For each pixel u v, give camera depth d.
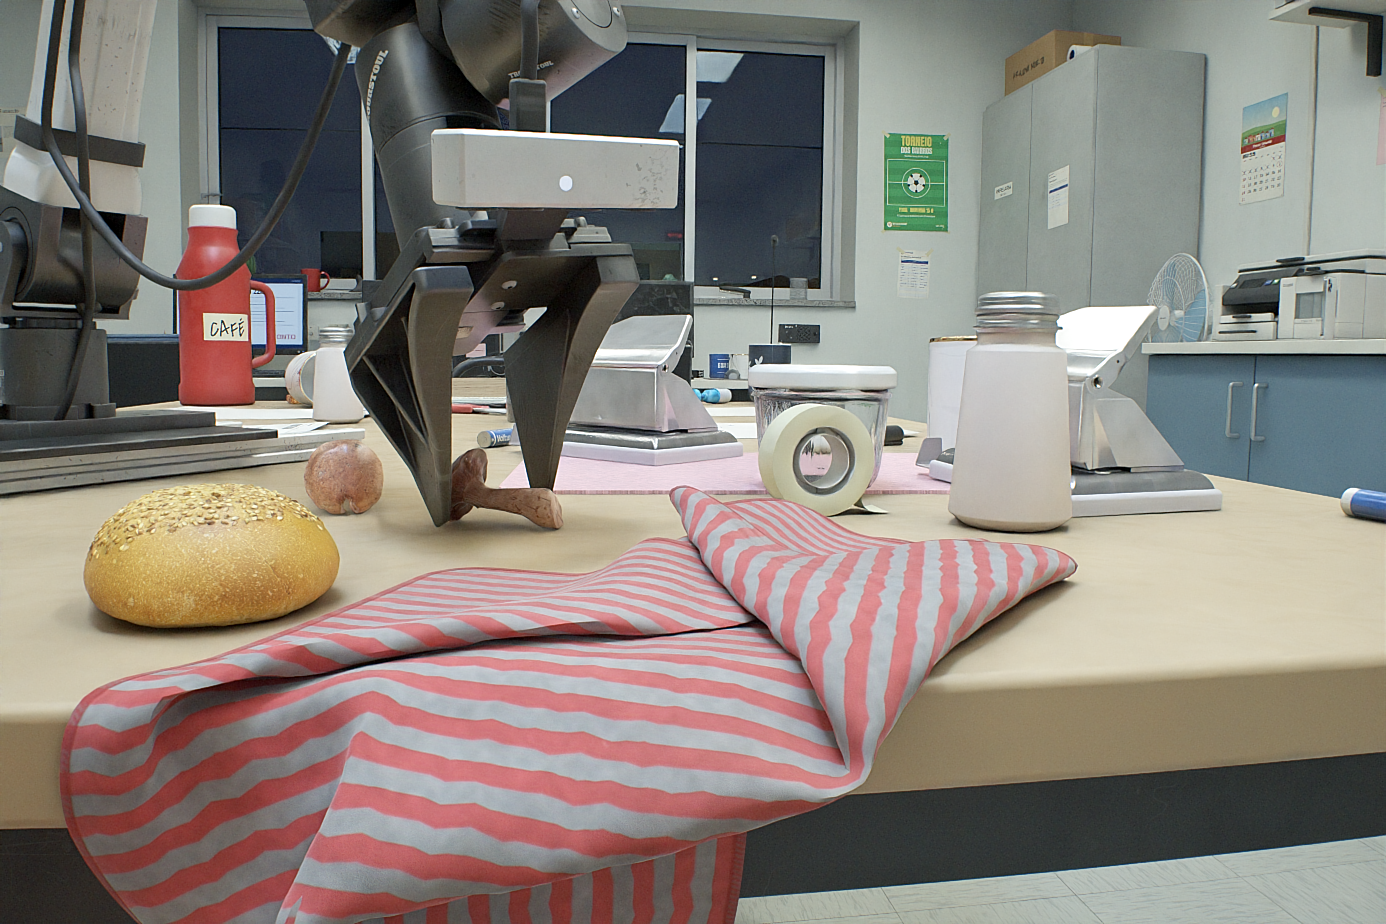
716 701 0.219
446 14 0.385
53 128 0.534
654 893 0.233
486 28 0.375
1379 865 1.556
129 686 0.209
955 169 4.216
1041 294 0.430
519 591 0.313
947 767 0.237
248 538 0.270
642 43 4.193
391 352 0.410
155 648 0.249
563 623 0.241
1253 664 0.248
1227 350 2.396
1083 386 0.489
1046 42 3.759
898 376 4.277
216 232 1.426
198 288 0.483
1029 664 0.245
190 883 0.211
